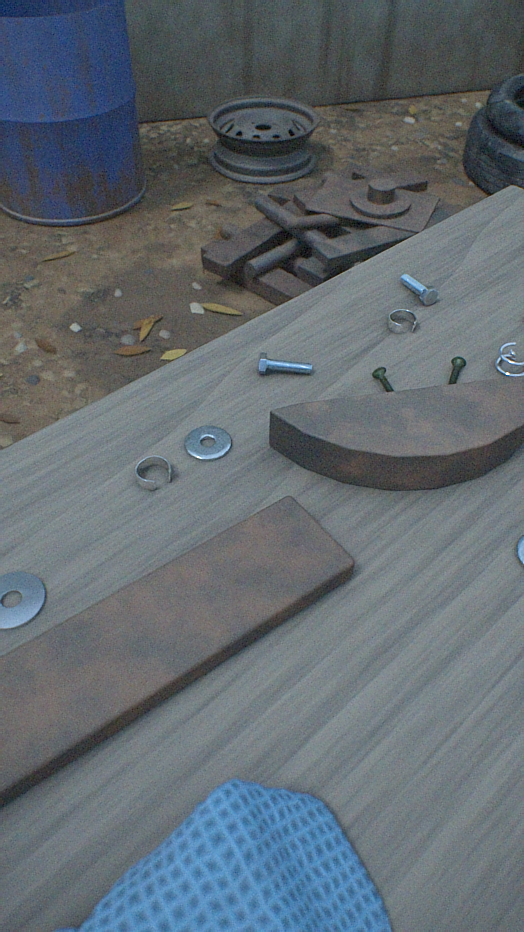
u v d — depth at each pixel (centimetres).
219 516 37.5
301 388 44.8
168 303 172.9
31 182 188.6
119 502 38.0
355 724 29.8
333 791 27.9
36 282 178.4
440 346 48.1
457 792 28.0
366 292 52.5
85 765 28.5
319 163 229.5
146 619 31.4
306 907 22.7
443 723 29.9
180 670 29.8
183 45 235.1
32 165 184.8
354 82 260.5
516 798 27.8
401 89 267.6
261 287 172.6
